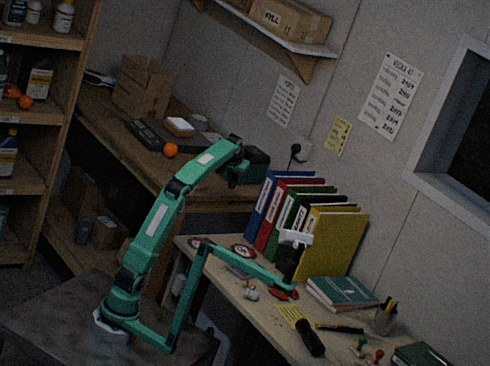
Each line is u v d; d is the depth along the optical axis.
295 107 3.947
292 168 3.960
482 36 3.209
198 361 3.213
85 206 4.431
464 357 3.262
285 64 3.997
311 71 3.851
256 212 3.676
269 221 3.615
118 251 4.322
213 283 3.357
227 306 3.515
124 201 4.545
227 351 3.527
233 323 3.486
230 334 3.502
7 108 3.912
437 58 3.360
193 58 4.515
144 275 3.085
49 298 3.227
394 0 3.520
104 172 4.587
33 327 3.040
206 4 4.436
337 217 3.457
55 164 4.160
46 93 4.094
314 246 3.468
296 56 3.756
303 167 3.907
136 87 4.094
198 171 3.111
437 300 3.355
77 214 4.456
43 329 3.048
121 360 3.035
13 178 4.145
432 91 3.377
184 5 4.575
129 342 3.133
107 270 4.130
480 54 3.211
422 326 3.408
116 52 4.527
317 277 3.533
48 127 4.213
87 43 3.934
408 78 3.462
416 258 3.432
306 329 3.138
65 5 3.874
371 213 3.606
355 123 3.675
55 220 4.393
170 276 3.635
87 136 4.683
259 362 3.712
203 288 3.759
